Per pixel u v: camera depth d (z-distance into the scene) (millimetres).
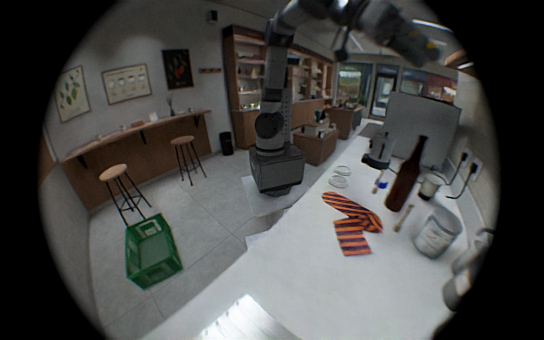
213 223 1590
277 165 708
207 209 1777
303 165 764
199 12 1793
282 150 718
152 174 2268
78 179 1350
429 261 279
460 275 166
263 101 607
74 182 1305
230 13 2173
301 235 407
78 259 813
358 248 354
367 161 726
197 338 197
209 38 2151
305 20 270
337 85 6833
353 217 428
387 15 134
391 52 4205
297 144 2624
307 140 2449
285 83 687
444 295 185
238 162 2832
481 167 302
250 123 3141
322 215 467
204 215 1692
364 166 729
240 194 2015
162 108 2075
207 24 1999
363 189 569
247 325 227
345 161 781
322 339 197
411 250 322
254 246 382
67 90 913
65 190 1082
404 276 268
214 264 1191
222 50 2429
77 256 821
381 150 611
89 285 758
